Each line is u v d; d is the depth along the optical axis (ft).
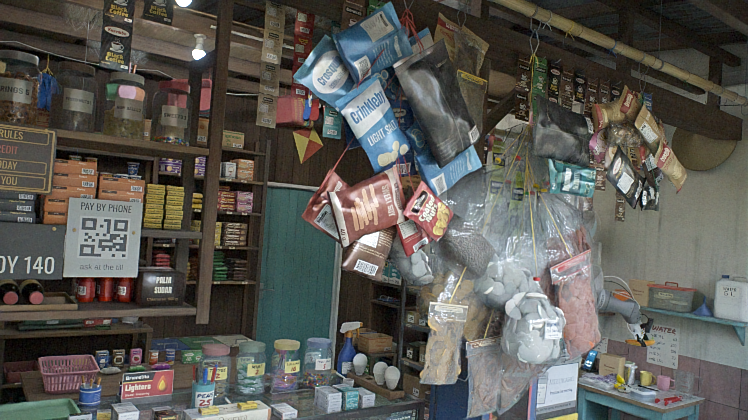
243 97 17.377
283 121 13.831
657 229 13.246
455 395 6.713
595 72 8.860
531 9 5.746
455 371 5.057
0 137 4.734
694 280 12.493
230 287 17.291
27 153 4.850
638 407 11.658
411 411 7.941
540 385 8.383
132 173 15.200
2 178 4.750
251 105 17.526
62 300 5.535
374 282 19.999
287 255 18.652
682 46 11.837
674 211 12.956
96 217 5.178
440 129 4.623
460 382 6.656
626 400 11.774
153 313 5.508
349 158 19.643
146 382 6.254
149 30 12.051
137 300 5.691
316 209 4.501
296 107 13.731
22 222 4.874
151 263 15.591
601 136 6.574
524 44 7.891
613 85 9.028
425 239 4.903
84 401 6.011
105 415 5.624
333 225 4.577
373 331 19.684
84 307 5.309
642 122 6.721
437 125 4.609
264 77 6.173
